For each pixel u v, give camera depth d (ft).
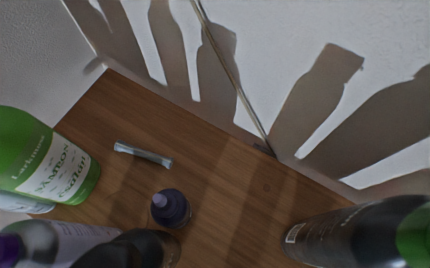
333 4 0.545
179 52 1.042
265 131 1.208
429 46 0.512
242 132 1.361
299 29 0.643
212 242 1.101
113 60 1.511
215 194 1.178
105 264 0.496
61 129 1.308
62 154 0.899
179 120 1.321
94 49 1.531
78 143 1.278
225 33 0.802
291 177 1.205
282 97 0.917
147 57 1.236
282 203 1.160
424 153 0.763
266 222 1.130
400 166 0.874
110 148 1.266
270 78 0.865
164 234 0.838
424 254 0.380
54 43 1.311
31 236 0.567
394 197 0.549
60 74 1.436
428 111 0.636
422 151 0.760
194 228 1.123
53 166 0.869
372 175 1.017
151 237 0.671
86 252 0.506
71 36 1.378
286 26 0.657
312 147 1.092
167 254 0.732
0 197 0.875
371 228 0.488
